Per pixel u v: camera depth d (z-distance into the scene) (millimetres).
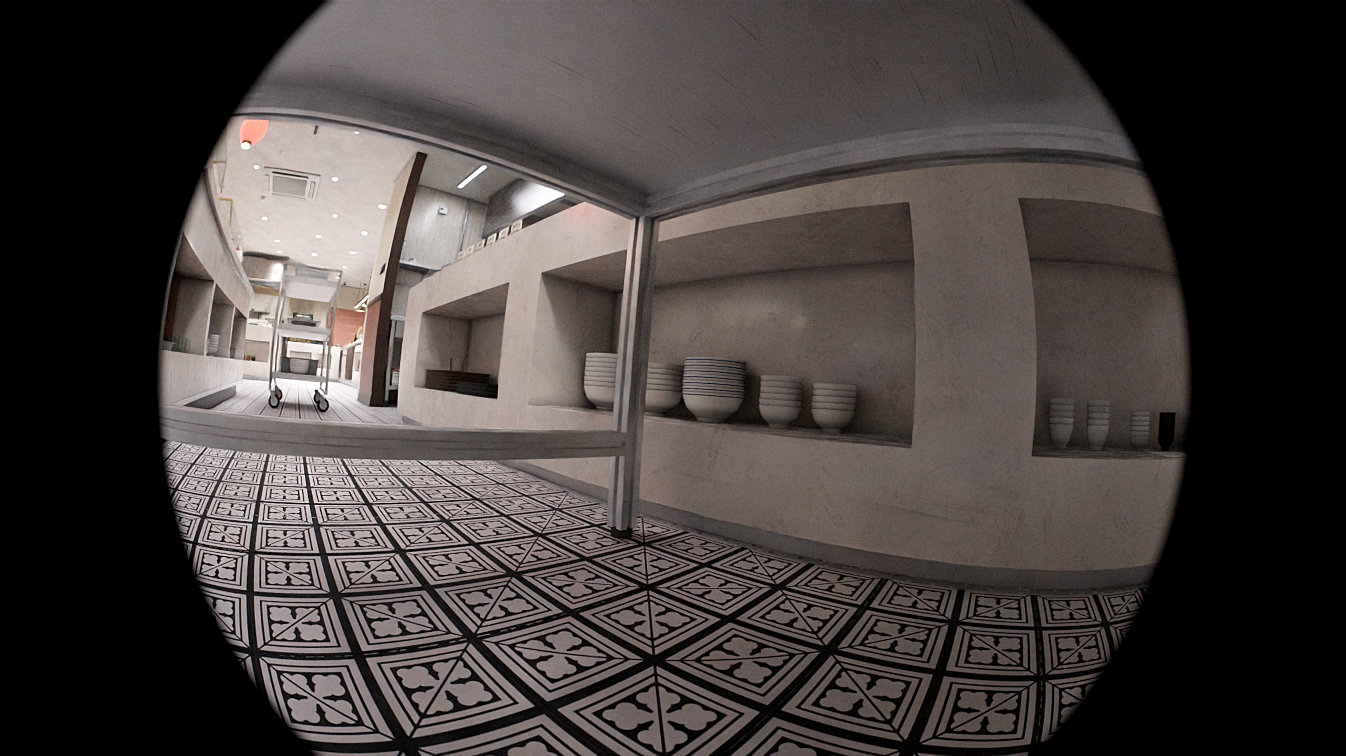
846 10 314
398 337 3582
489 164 657
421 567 569
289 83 301
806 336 1205
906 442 810
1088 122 280
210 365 1185
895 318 1040
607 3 345
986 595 533
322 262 6764
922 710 290
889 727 276
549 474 1377
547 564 690
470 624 443
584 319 1605
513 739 257
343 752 141
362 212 4670
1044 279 766
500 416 1553
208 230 752
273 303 7288
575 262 1321
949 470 630
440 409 1987
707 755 268
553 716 304
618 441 865
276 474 785
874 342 1075
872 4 290
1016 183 547
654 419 1156
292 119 358
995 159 452
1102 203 416
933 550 629
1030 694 236
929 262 672
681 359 1488
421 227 4241
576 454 790
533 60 444
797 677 394
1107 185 396
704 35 401
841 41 370
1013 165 546
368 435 510
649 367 1317
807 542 818
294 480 795
